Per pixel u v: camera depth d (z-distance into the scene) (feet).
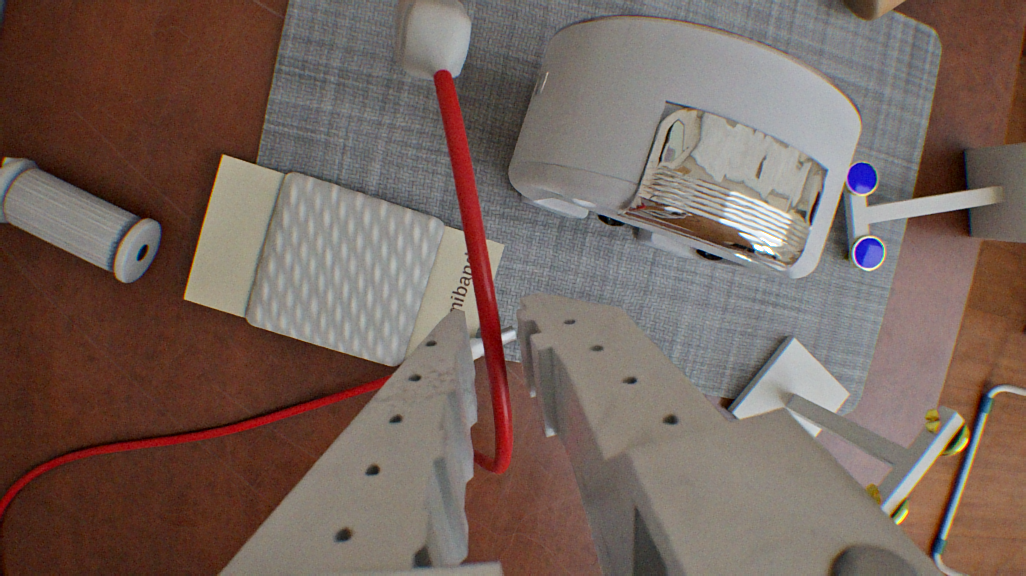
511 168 0.570
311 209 0.688
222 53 0.679
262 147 0.697
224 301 0.698
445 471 0.236
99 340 0.702
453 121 0.313
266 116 0.692
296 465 0.761
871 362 0.868
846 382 0.860
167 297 0.708
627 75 0.462
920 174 0.838
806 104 0.447
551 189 0.513
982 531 4.487
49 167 0.664
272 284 0.693
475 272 0.306
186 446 0.736
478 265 0.305
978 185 0.826
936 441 0.591
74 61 0.652
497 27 0.718
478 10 0.712
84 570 0.736
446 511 0.245
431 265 0.724
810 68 0.442
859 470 0.893
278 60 0.685
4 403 0.692
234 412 0.739
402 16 0.357
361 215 0.697
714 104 0.439
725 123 0.436
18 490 0.700
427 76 0.359
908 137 0.822
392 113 0.714
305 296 0.700
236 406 0.739
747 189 0.442
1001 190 0.775
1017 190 0.746
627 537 0.191
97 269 0.690
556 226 0.763
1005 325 4.224
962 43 0.821
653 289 0.794
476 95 0.726
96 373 0.706
